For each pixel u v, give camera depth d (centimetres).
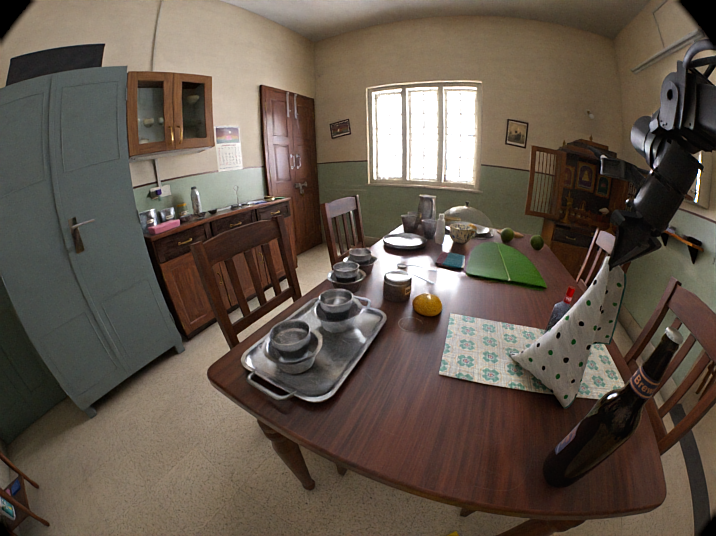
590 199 179.6
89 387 78.8
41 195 46.7
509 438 25.6
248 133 206.6
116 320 97.7
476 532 51.1
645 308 110.3
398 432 29.3
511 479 20.1
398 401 34.2
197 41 116.7
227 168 198.0
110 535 27.7
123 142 80.5
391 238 107.7
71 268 70.2
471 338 46.2
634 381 11.3
